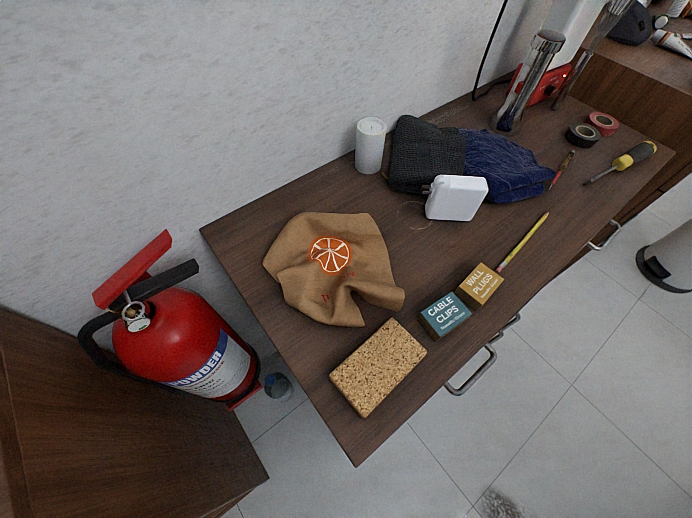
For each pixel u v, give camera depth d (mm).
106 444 388
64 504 284
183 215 458
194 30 306
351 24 411
